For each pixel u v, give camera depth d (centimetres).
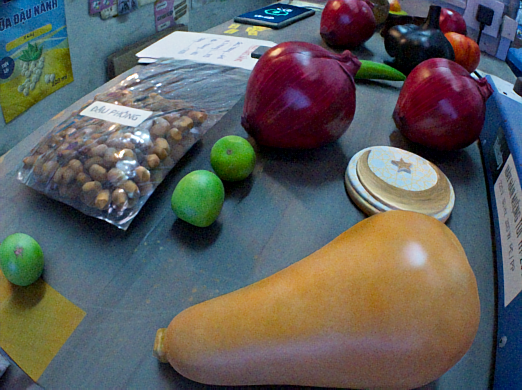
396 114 25.4
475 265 17.7
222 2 203.2
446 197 20.0
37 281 14.8
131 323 14.1
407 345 8.8
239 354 10.5
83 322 13.7
